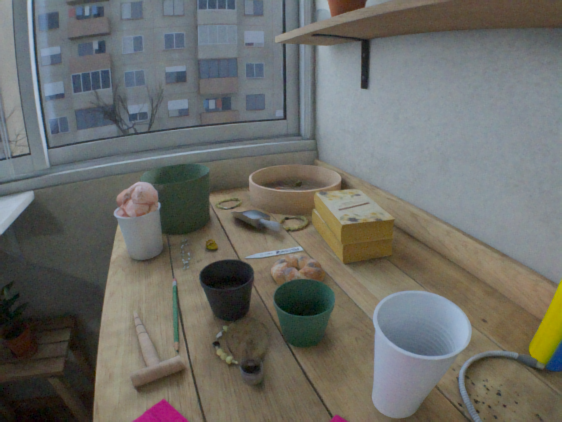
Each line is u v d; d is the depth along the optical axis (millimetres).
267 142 1035
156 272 555
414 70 600
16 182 727
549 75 341
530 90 377
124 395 307
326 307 415
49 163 801
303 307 440
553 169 368
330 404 310
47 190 765
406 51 607
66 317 891
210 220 769
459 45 479
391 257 599
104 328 409
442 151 579
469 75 478
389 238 586
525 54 367
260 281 536
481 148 490
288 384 338
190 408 301
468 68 476
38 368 676
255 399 318
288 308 432
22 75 649
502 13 310
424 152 627
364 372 350
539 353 316
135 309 455
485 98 459
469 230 545
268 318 449
